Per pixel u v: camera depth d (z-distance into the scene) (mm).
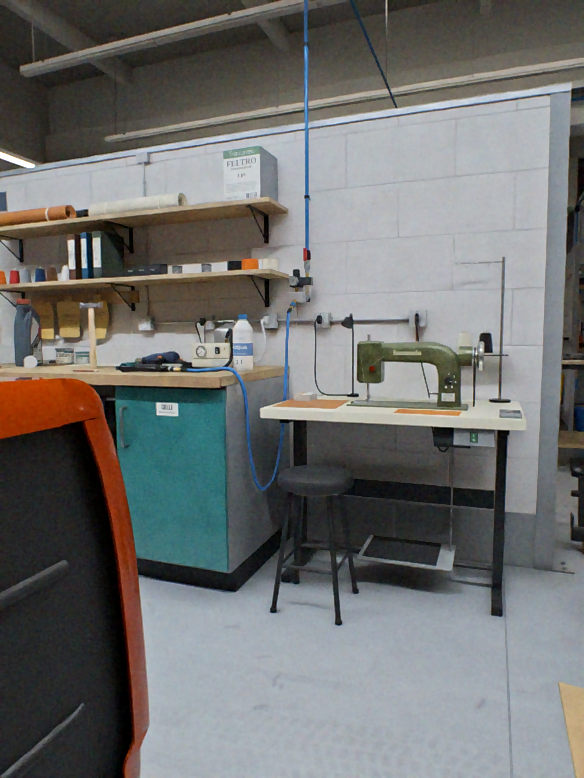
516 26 5057
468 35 5212
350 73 5647
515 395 2355
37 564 424
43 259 3209
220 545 2125
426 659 1723
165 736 1392
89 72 6646
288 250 2661
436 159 2377
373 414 1996
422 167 2401
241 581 2245
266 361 2759
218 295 2820
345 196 2536
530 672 1647
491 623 1937
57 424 416
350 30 5604
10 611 400
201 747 1354
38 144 6929
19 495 406
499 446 2077
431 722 1437
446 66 5228
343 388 2628
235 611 2041
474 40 5197
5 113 6439
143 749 1347
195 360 2499
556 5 4923
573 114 4886
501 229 2311
